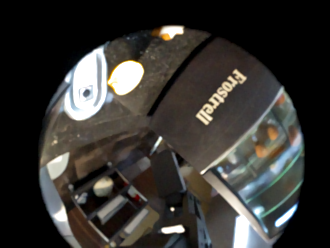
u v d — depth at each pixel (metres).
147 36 0.051
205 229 0.079
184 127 0.188
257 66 0.075
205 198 3.122
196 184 3.336
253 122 0.130
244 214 0.197
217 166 3.481
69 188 0.848
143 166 2.678
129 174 2.287
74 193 0.853
